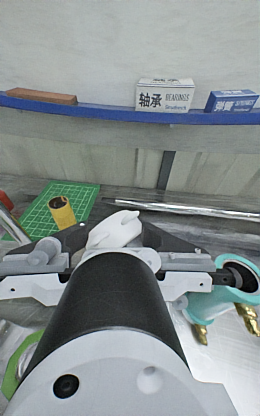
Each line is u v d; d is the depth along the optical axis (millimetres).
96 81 425
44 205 580
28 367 51
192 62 382
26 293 101
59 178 745
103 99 450
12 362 289
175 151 544
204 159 572
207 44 365
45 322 348
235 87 405
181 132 484
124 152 606
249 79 395
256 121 354
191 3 336
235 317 364
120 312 52
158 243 159
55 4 360
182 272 112
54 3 359
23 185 660
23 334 338
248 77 393
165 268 114
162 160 575
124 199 522
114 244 183
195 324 336
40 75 437
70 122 506
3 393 270
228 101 356
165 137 499
